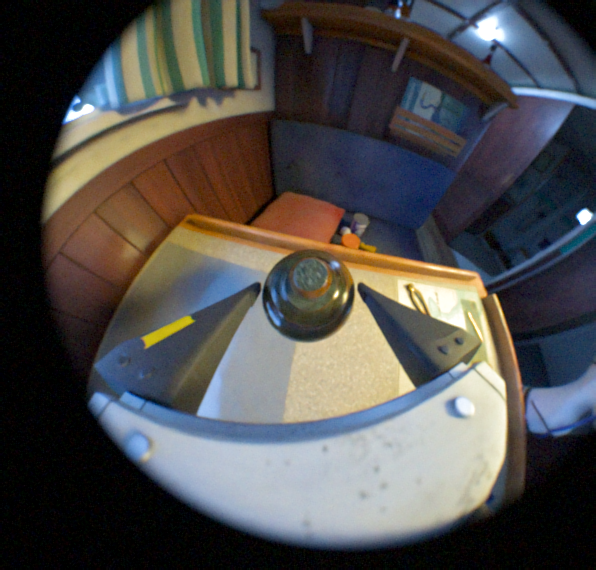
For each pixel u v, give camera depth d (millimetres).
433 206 672
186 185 223
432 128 422
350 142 492
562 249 428
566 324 489
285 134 471
